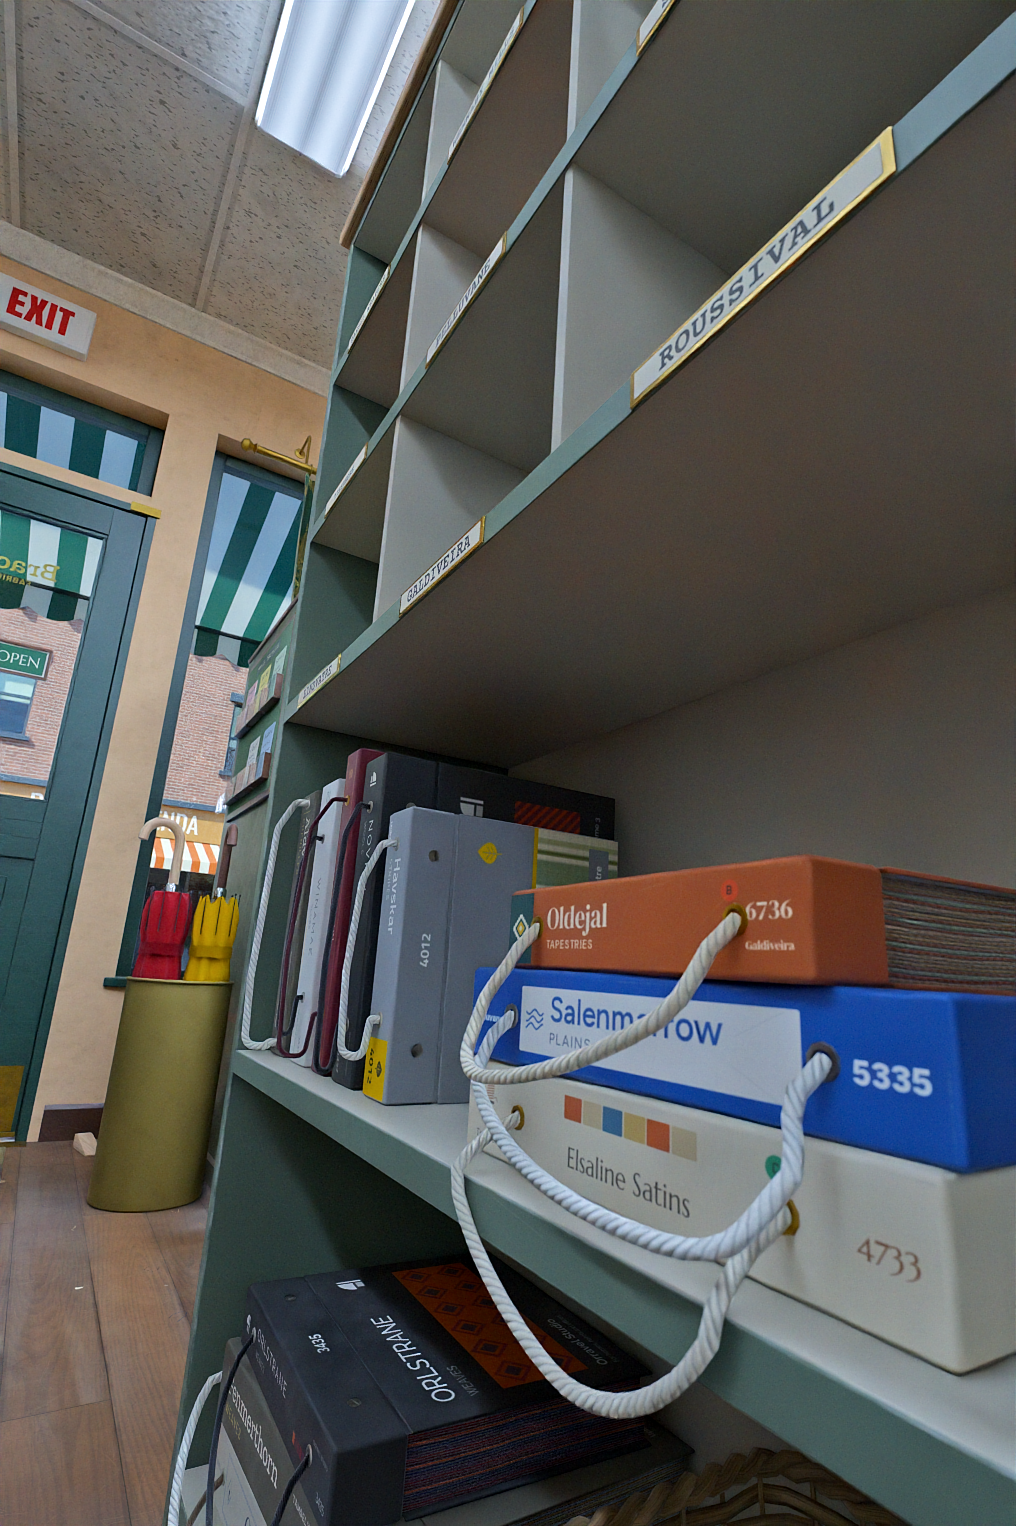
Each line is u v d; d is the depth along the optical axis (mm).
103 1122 1745
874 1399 189
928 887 301
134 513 2737
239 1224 769
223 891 1983
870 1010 243
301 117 2171
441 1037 566
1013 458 391
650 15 427
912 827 536
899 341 325
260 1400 615
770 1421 210
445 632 635
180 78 2164
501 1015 416
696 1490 455
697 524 464
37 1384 999
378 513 896
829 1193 239
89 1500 796
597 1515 421
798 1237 245
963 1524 167
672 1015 273
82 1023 2337
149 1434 910
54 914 2358
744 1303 240
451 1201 375
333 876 746
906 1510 177
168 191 2488
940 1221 211
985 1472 166
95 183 2476
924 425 372
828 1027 254
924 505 433
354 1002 615
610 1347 630
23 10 2028
